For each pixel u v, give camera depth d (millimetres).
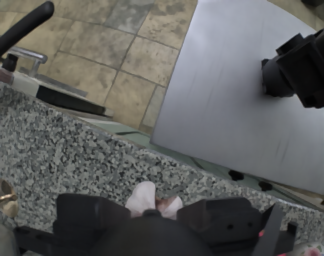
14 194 204
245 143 280
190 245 57
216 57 279
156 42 1110
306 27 282
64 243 88
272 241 65
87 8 1098
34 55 371
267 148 281
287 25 281
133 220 78
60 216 101
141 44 1107
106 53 1103
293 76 174
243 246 95
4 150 206
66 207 102
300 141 282
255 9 280
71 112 535
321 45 126
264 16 280
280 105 281
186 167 212
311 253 164
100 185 209
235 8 279
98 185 209
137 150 210
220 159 279
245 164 280
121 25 1104
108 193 210
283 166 282
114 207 130
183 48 278
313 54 136
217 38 279
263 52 280
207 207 108
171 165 211
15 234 77
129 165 210
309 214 215
